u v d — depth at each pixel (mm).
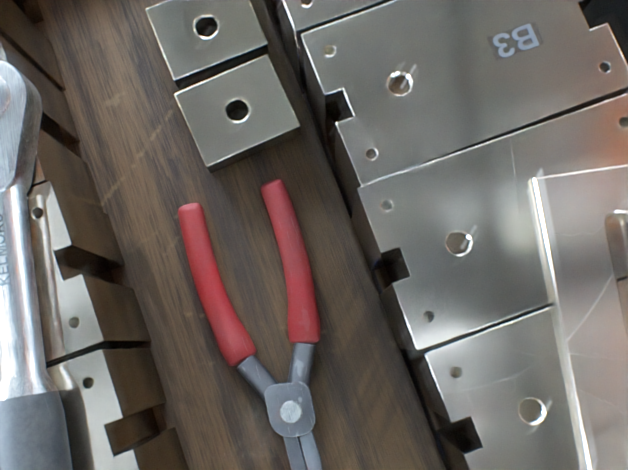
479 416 304
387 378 390
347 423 387
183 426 388
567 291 305
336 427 387
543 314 310
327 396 390
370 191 318
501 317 310
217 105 396
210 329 395
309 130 410
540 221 311
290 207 396
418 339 309
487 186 318
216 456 386
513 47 327
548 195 311
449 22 329
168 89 414
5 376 290
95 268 372
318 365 392
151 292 398
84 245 336
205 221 398
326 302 396
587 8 552
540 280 312
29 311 296
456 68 326
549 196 311
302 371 383
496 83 324
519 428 304
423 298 312
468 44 327
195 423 388
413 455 385
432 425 396
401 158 320
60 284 314
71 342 311
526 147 320
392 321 372
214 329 387
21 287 296
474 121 322
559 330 307
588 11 552
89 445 305
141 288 399
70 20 421
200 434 388
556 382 306
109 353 319
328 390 390
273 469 385
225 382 391
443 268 313
